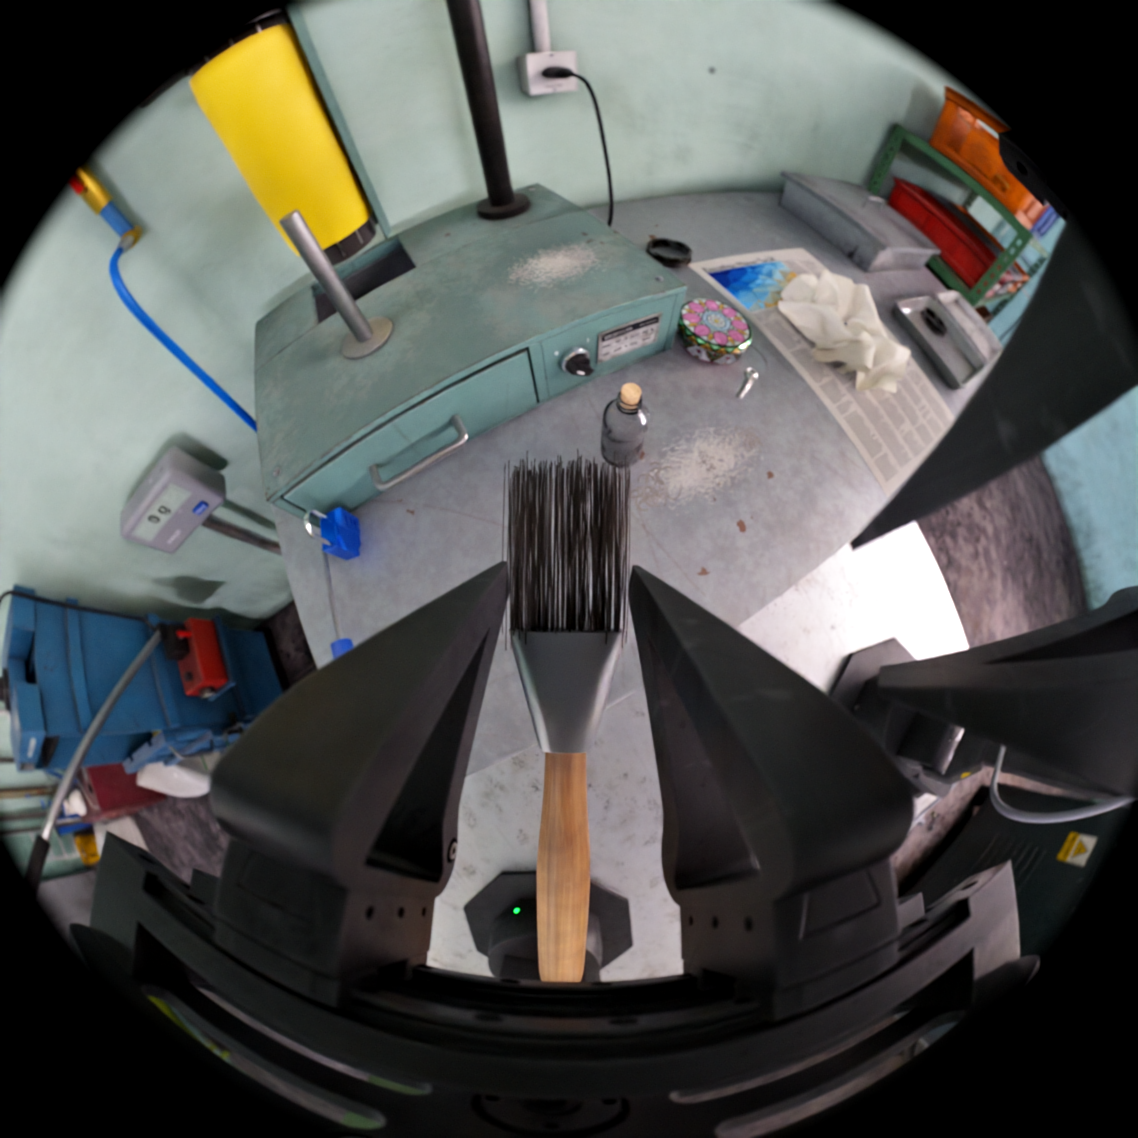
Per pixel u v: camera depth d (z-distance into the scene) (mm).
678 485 357
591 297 294
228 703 806
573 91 246
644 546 347
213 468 546
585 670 94
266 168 129
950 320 381
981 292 377
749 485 355
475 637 73
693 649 60
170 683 602
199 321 302
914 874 806
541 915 92
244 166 115
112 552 450
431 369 285
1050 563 1019
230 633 955
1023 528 1087
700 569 340
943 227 372
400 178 307
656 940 320
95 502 341
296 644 1177
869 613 393
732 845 58
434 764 65
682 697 61
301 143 126
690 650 59
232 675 731
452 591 77
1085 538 863
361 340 292
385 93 166
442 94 200
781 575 335
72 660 306
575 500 97
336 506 342
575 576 98
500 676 330
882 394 373
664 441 368
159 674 575
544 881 91
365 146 232
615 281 299
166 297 228
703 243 442
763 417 370
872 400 371
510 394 340
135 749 572
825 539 339
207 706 717
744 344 346
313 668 1156
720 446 365
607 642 94
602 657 94
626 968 310
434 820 58
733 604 332
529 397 359
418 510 367
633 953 317
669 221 459
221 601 916
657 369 387
